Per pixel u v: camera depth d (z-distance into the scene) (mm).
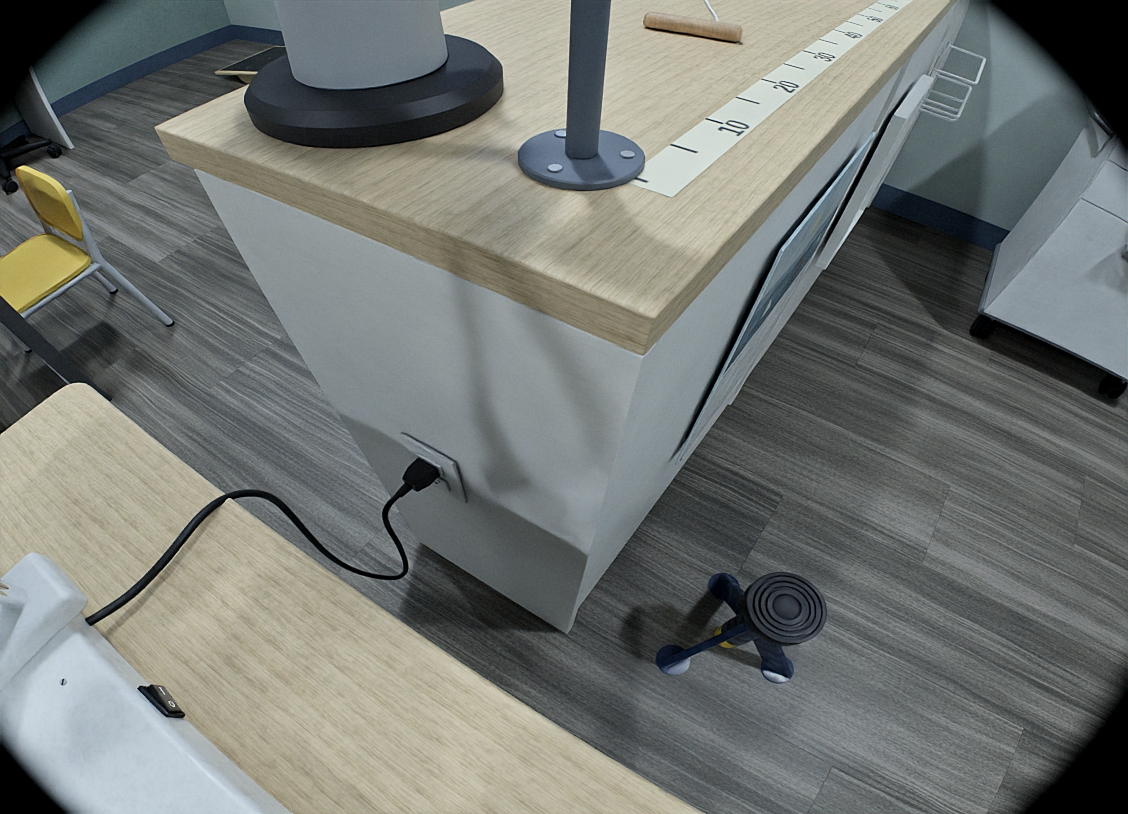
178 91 2455
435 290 315
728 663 979
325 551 561
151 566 344
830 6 533
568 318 267
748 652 990
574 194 288
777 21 482
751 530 1134
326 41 288
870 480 1204
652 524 1141
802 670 969
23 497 371
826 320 1499
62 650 273
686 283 249
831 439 1268
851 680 956
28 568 279
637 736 907
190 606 330
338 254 346
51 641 276
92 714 255
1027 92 1294
